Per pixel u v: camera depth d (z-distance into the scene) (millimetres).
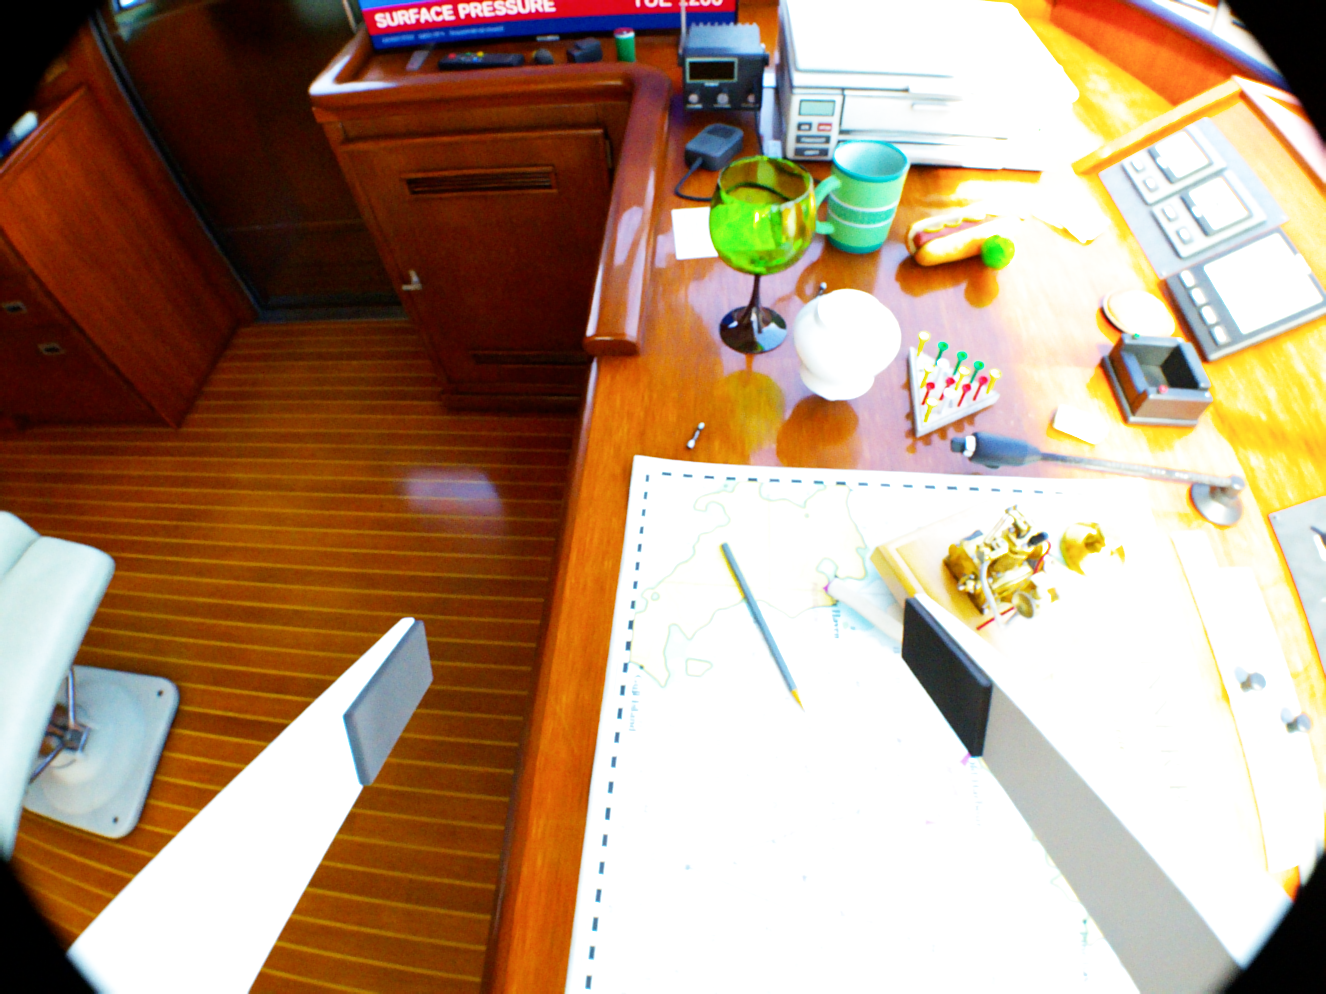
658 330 751
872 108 841
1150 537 571
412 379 1974
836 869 446
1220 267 685
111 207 1590
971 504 602
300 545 1669
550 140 1170
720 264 810
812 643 538
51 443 1939
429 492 1739
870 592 560
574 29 1180
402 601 1567
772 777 481
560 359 1673
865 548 583
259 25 1398
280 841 75
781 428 663
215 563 1652
